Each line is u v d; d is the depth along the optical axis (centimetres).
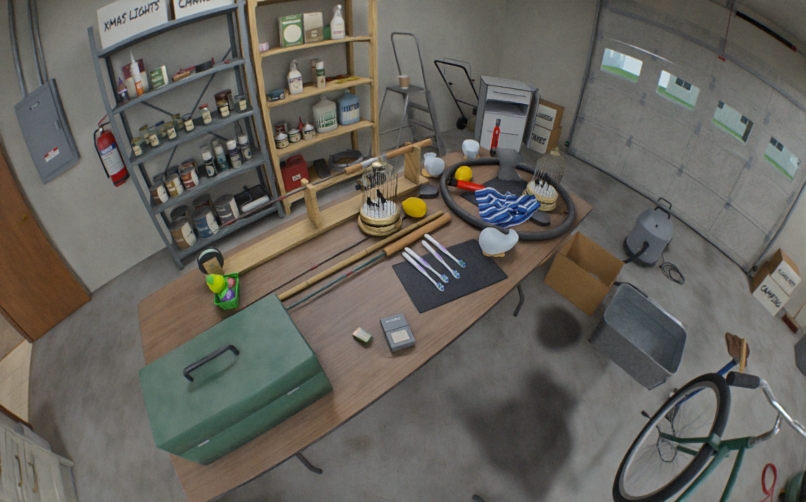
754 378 30.0
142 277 179.7
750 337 139.5
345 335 78.6
